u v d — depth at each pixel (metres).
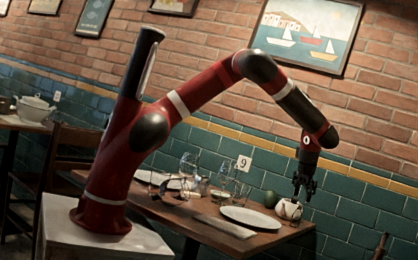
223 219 1.389
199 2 2.079
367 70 1.848
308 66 1.890
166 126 1.086
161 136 1.067
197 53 2.065
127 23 2.209
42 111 1.835
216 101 2.024
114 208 1.020
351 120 1.855
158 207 1.241
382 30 1.832
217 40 2.038
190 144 2.055
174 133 2.080
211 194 1.758
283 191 1.922
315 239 1.879
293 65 1.934
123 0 2.233
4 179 1.922
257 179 1.956
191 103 1.255
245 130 1.979
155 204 1.263
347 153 1.857
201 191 1.629
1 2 2.645
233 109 2.002
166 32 2.124
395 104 1.810
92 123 2.242
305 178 1.592
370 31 1.845
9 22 2.606
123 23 2.218
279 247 1.920
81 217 0.973
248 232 1.292
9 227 1.944
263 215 1.593
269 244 1.300
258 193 1.953
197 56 2.068
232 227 1.292
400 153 1.799
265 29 1.963
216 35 2.045
